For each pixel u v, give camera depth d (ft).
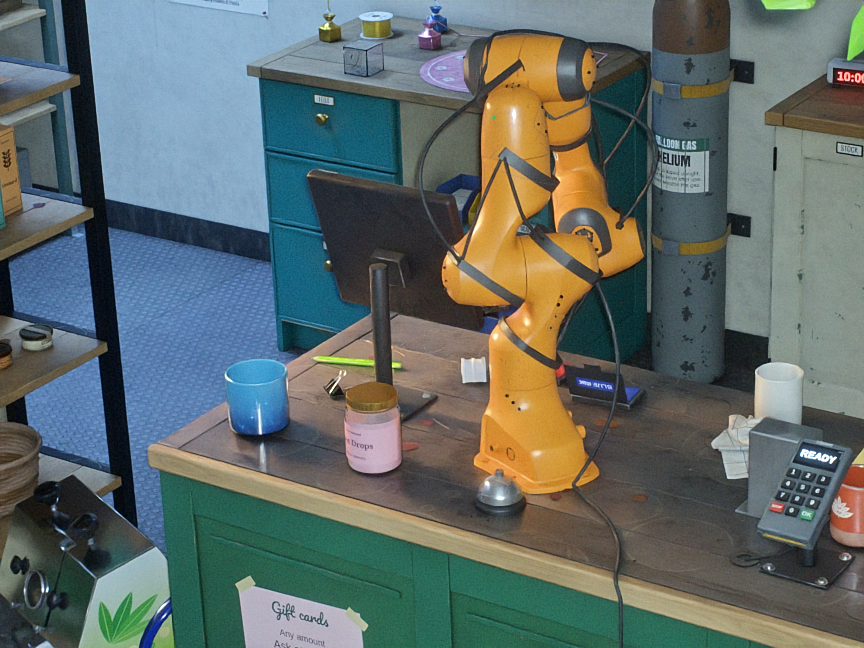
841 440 12.251
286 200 20.365
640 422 12.553
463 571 11.558
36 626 15.053
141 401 20.234
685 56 18.791
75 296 22.644
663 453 12.185
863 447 12.162
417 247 12.446
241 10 22.336
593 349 20.054
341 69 19.678
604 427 11.912
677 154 19.162
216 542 12.551
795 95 18.271
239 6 22.332
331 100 19.642
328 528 12.001
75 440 19.532
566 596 11.224
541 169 11.535
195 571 12.721
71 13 16.198
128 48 23.392
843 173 17.832
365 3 21.441
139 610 14.889
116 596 14.748
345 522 11.833
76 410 20.107
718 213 19.443
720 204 19.429
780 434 11.239
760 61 19.272
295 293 20.713
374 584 11.976
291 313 20.831
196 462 12.318
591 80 11.621
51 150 24.586
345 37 20.633
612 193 19.810
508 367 11.873
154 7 22.983
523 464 11.887
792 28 18.989
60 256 23.709
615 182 19.818
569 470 11.882
